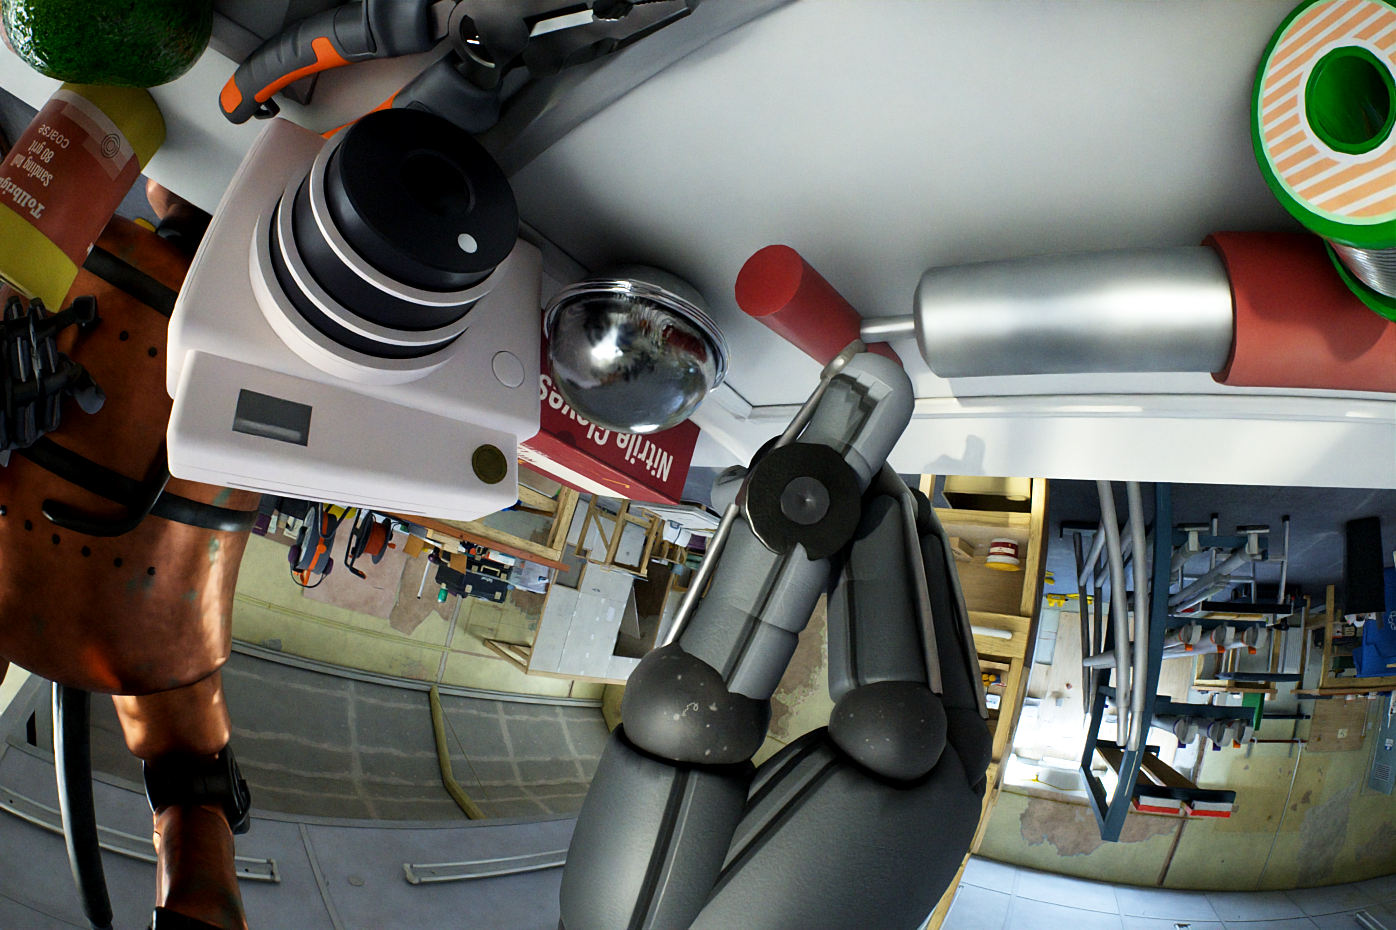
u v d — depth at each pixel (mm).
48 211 75
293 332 101
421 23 83
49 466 148
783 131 124
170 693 262
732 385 301
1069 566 3332
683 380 189
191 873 153
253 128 141
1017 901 2907
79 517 164
